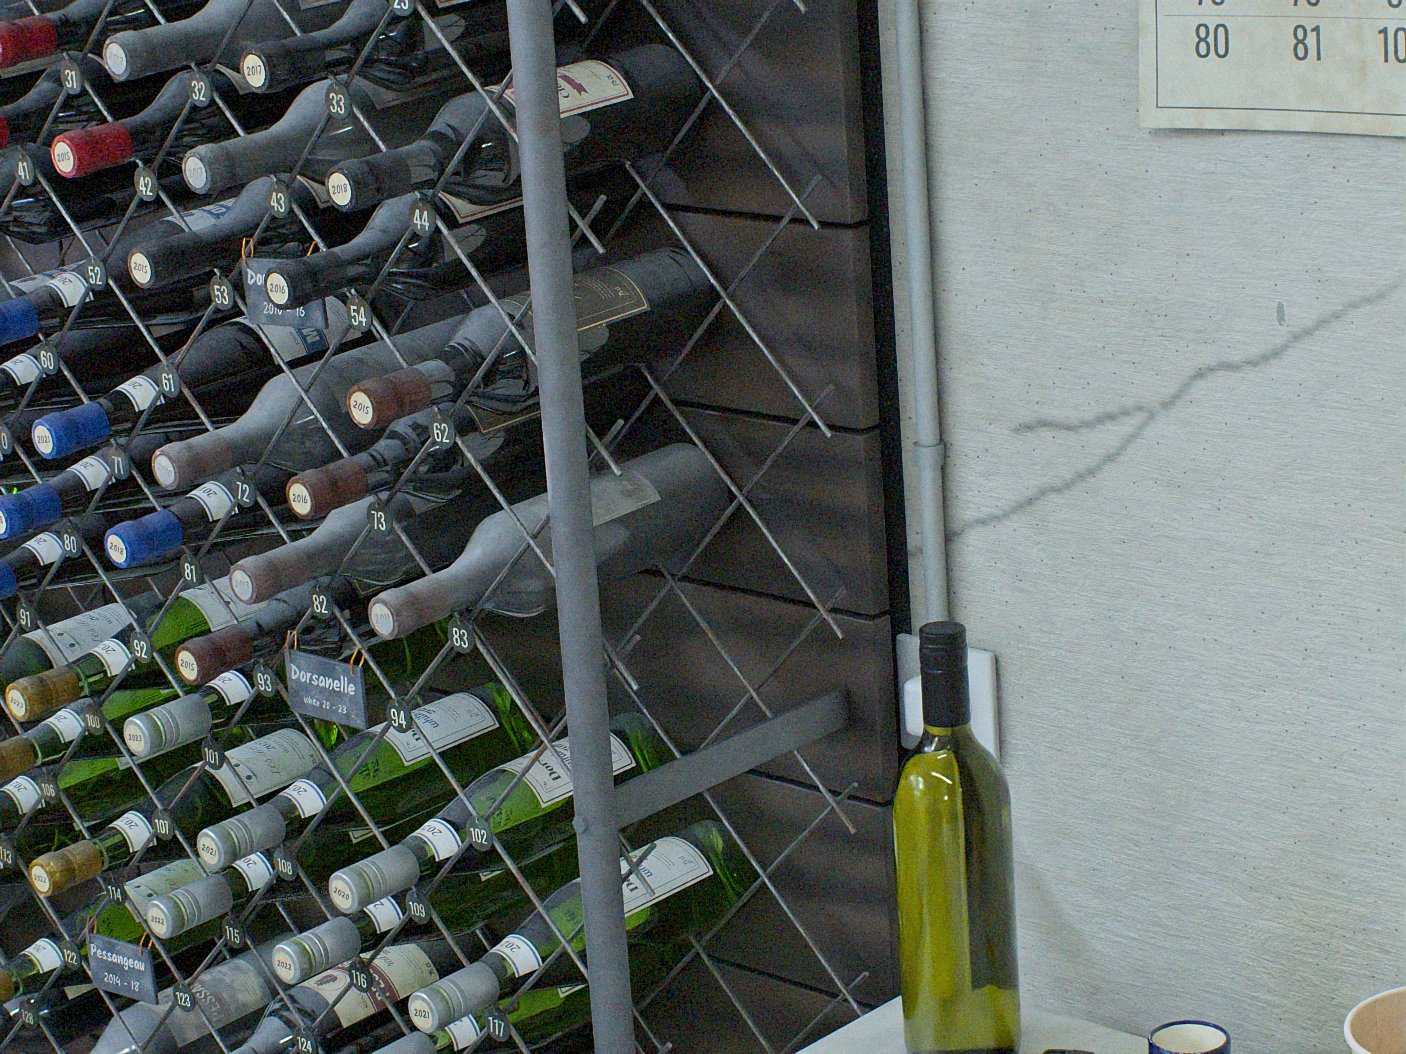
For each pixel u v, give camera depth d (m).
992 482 2.271
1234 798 2.200
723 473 2.322
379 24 2.179
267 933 2.892
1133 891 2.280
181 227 2.534
